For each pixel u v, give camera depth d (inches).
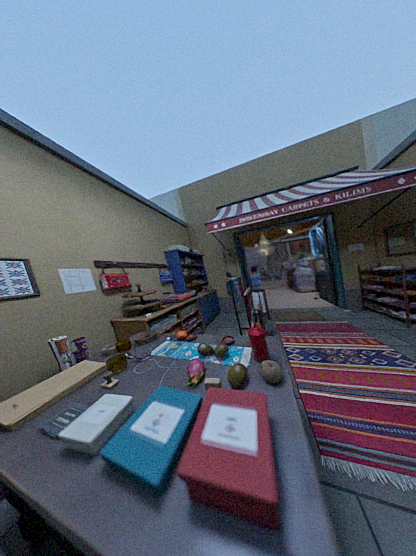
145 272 73.24
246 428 11.36
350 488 22.06
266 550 7.60
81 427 13.95
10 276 33.59
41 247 39.51
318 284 139.74
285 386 17.79
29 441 14.86
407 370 42.42
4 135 36.90
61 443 14.28
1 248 33.29
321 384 41.21
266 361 20.13
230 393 14.85
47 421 16.47
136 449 11.75
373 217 87.41
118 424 15.14
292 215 101.31
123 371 25.01
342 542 17.93
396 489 21.44
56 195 44.73
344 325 75.94
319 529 8.01
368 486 22.04
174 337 37.00
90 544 8.44
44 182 42.61
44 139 43.11
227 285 119.54
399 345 54.41
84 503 10.06
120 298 58.18
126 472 10.74
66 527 9.18
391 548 17.20
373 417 31.21
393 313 73.70
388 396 35.40
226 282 120.39
